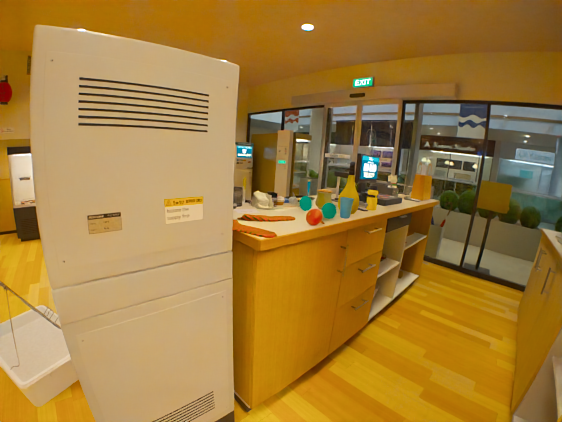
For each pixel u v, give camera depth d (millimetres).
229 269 899
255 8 2356
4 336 1195
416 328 1950
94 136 523
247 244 921
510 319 2017
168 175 675
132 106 565
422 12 2033
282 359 1174
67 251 533
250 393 1092
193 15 2484
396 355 1646
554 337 861
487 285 2741
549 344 876
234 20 2627
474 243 4372
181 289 782
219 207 813
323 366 1545
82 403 1055
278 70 4419
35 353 1151
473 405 1182
